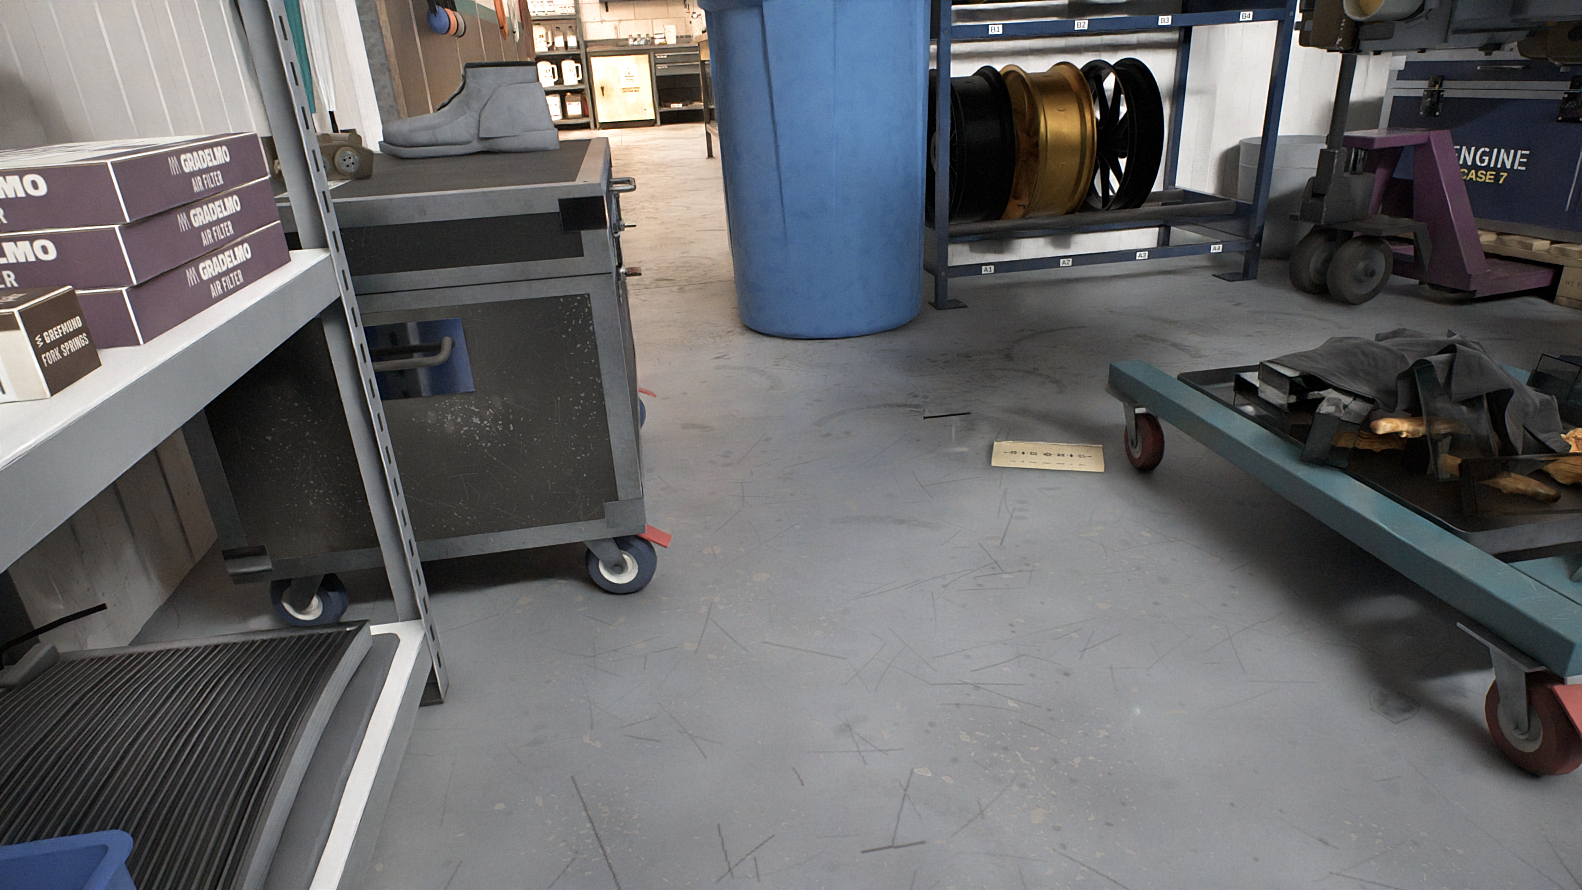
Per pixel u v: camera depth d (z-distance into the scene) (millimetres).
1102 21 2396
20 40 1169
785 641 1174
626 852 872
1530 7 1015
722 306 2792
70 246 568
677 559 1382
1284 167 2865
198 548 1459
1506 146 2456
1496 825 849
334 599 1223
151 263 604
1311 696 1025
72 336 526
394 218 998
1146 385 1492
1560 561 946
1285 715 999
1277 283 2703
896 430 1807
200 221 680
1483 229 2566
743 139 2271
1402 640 1110
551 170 1186
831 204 2234
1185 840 851
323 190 878
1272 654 1098
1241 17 2454
